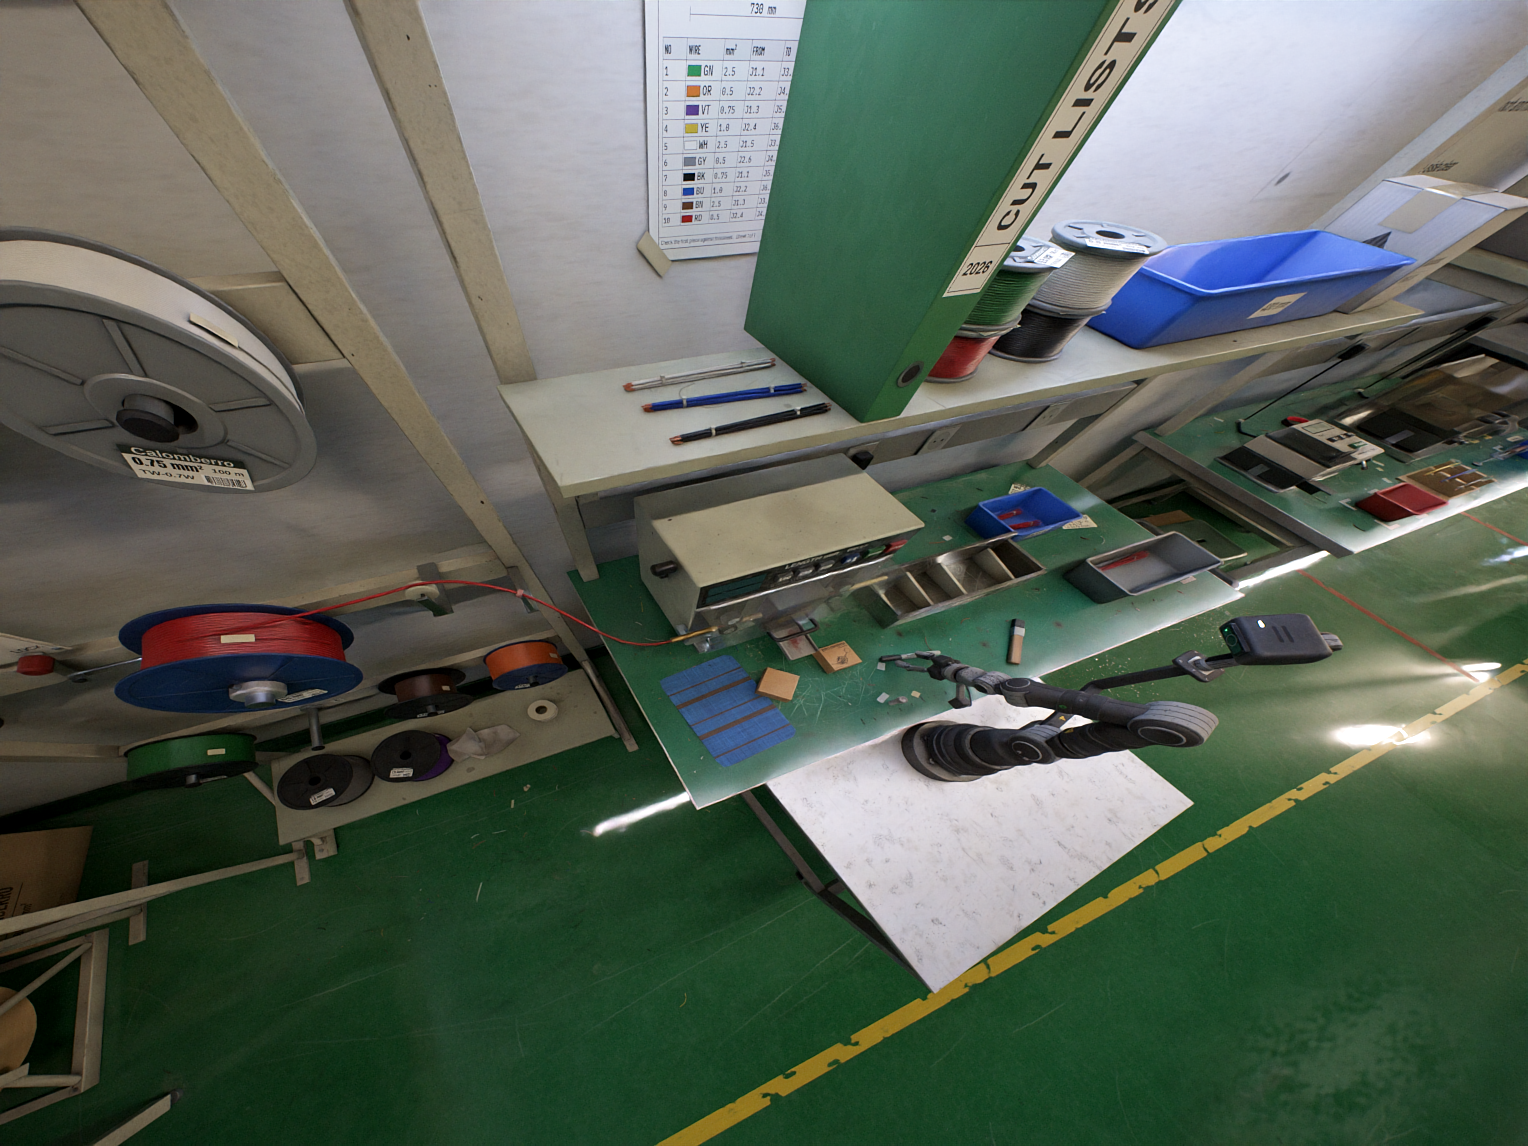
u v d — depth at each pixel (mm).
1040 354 507
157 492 492
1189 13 399
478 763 1245
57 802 1212
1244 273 629
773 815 1404
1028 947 1248
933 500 1101
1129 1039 1152
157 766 825
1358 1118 1092
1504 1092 1131
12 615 583
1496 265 791
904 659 853
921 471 1111
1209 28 415
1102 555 928
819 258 386
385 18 229
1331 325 607
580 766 1457
